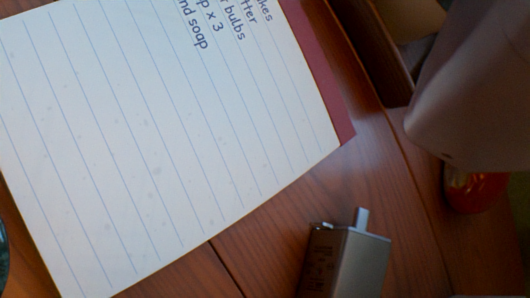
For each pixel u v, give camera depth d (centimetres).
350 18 26.4
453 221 28.0
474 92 5.3
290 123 23.1
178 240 19.6
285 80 23.6
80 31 20.5
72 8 20.6
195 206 20.2
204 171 20.8
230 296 20.5
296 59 24.2
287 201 22.8
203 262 20.5
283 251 22.1
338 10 27.0
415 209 26.4
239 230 21.5
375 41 25.3
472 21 5.1
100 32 20.8
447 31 6.9
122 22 21.2
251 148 21.9
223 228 20.4
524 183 36.7
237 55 22.9
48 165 18.6
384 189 25.6
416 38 26.4
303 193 23.3
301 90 23.8
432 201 27.3
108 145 19.6
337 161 24.7
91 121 19.6
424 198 27.0
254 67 23.1
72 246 18.1
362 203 24.7
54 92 19.4
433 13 23.1
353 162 25.1
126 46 21.0
